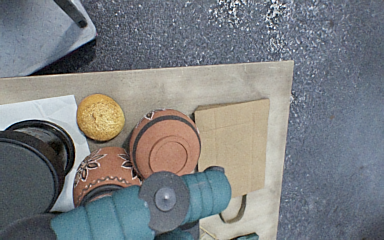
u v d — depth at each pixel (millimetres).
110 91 335
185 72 369
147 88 354
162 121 267
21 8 714
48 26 752
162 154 266
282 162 519
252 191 491
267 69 427
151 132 261
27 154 216
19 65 755
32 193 228
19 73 762
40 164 223
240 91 419
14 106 296
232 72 401
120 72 332
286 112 478
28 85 295
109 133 322
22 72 764
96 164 284
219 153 424
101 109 307
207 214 68
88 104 305
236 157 443
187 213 62
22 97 297
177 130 270
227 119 406
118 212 52
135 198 56
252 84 425
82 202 251
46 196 233
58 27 763
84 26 790
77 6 766
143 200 56
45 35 757
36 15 732
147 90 355
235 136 426
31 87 297
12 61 745
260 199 529
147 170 271
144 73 345
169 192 60
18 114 301
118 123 326
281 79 446
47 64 787
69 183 353
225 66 393
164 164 271
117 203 53
